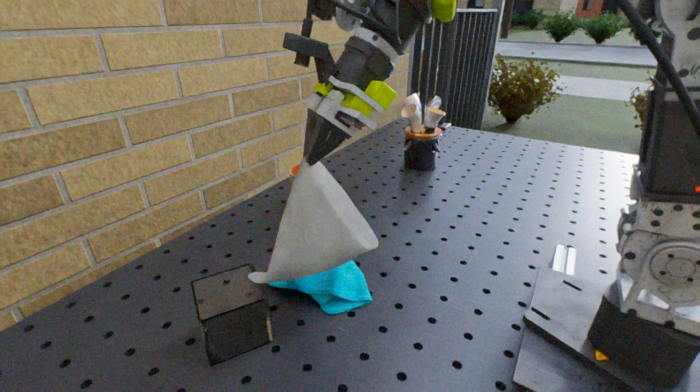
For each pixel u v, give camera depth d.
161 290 0.552
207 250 0.643
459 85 2.191
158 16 0.650
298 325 0.504
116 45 0.607
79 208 0.624
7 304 0.575
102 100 0.611
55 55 0.544
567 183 0.899
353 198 0.822
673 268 0.326
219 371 0.429
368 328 0.488
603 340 0.398
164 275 0.582
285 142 1.013
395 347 0.461
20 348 0.458
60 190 0.594
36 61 0.528
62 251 0.620
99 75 0.598
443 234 0.692
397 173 0.948
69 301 0.530
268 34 0.865
